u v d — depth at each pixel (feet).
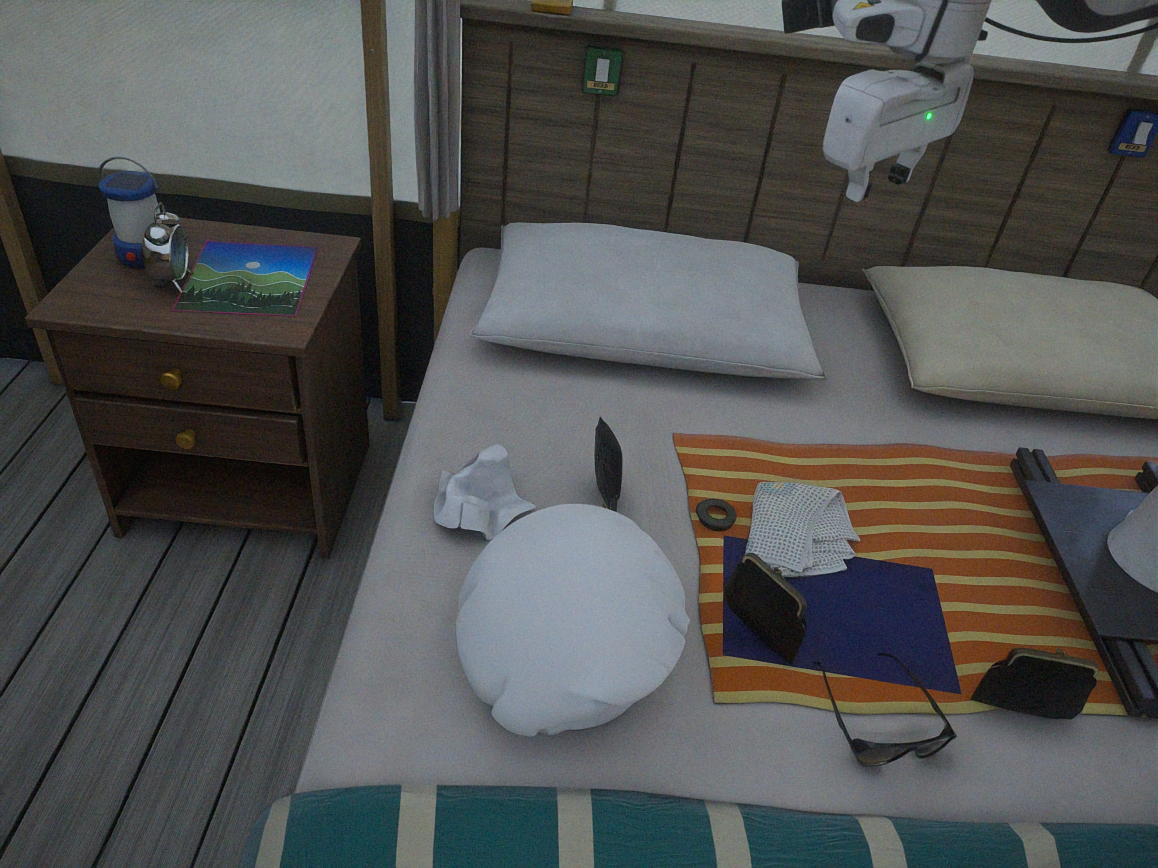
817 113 5.545
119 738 5.108
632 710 3.454
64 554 6.073
